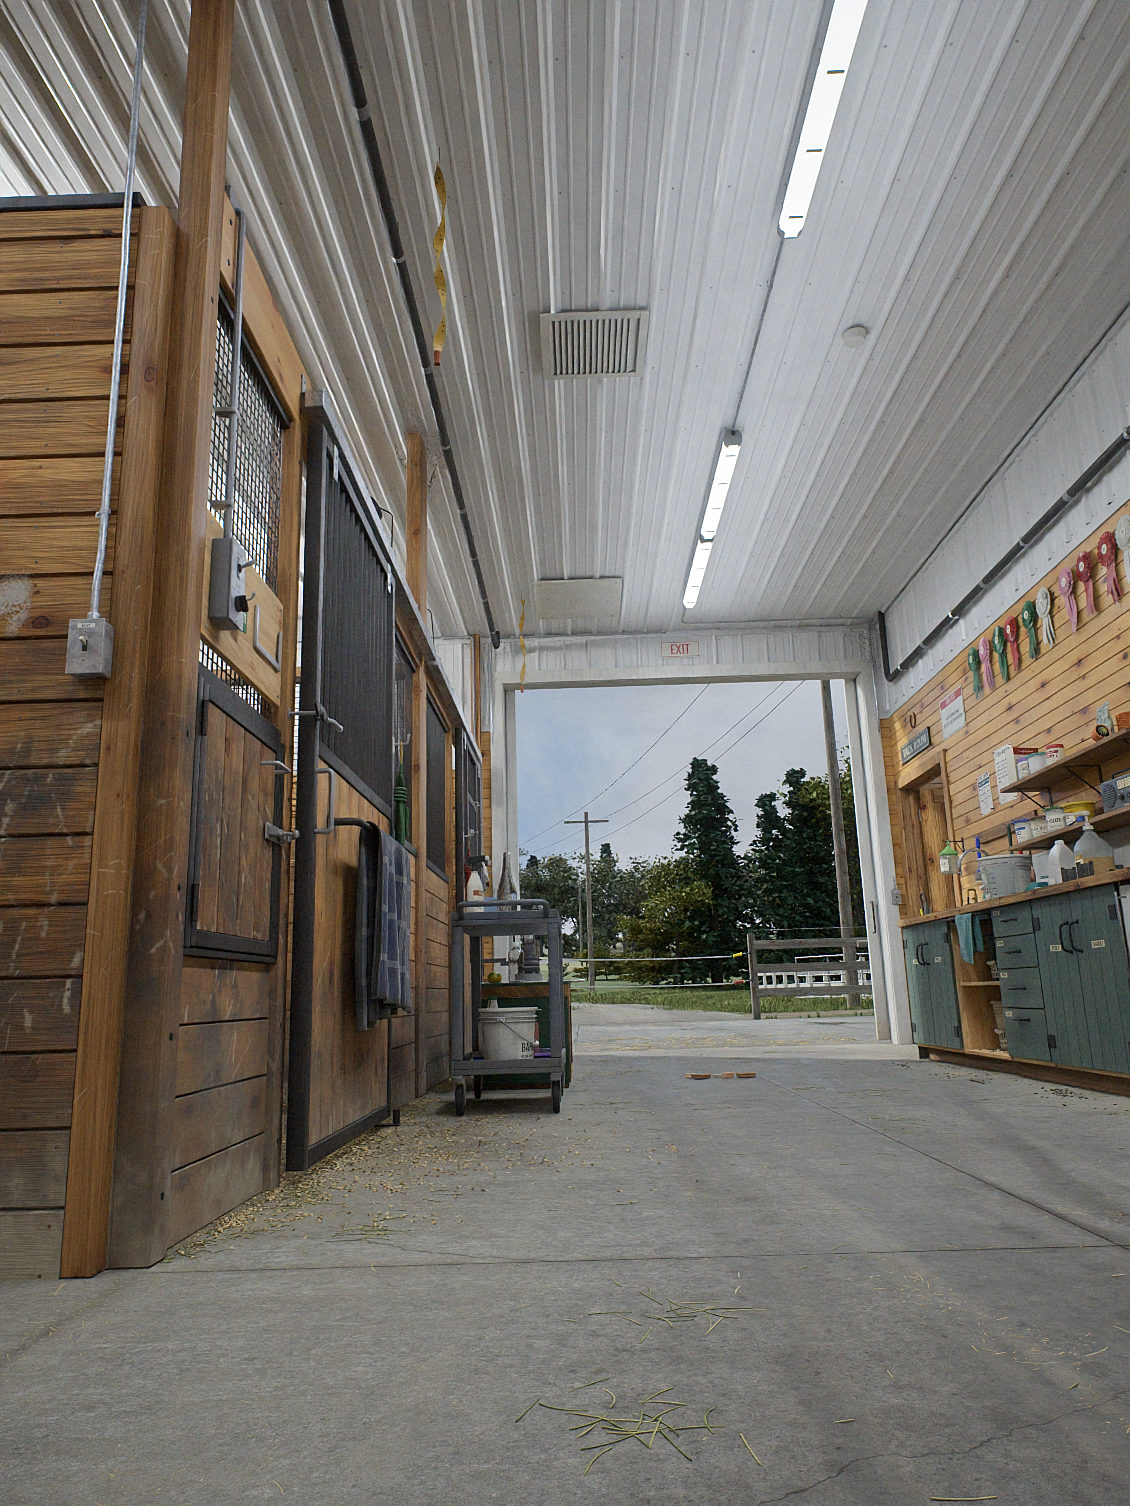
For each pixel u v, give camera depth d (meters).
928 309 4.951
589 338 5.043
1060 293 4.864
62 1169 1.905
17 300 2.331
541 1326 1.515
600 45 3.520
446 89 3.672
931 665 7.861
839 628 9.196
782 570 7.989
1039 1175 2.569
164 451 2.304
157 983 2.038
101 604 2.159
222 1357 1.424
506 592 8.258
